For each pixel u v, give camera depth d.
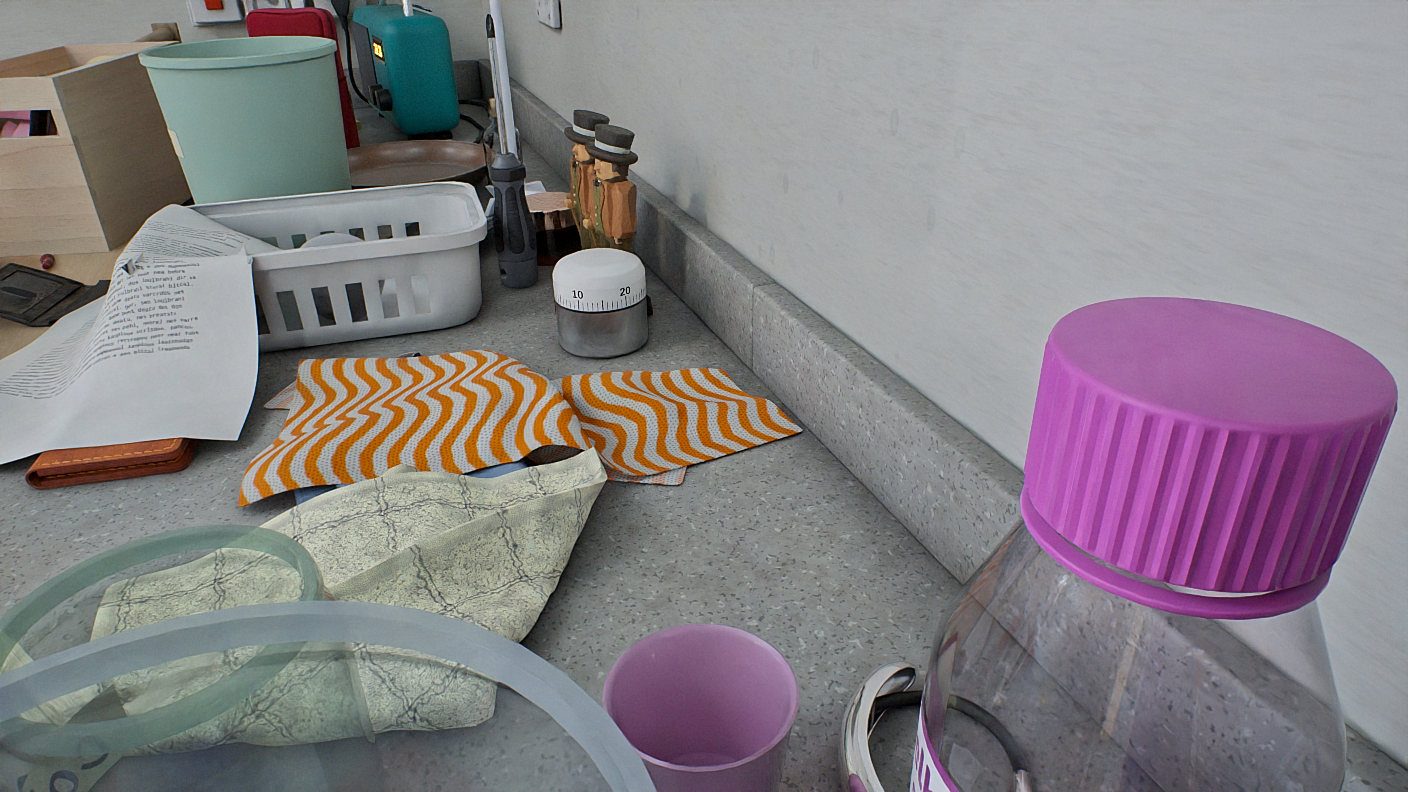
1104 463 0.138
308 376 0.589
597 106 0.926
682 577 0.418
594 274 0.600
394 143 1.108
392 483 0.429
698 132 0.670
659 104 0.742
